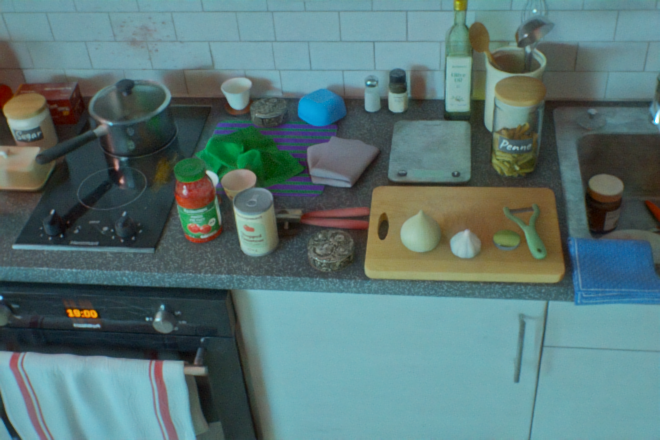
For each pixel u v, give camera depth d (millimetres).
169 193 1807
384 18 1907
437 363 1744
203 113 2031
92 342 1760
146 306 1668
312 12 1917
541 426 1840
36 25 2021
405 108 1977
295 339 1746
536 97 1662
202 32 1983
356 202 1755
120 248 1684
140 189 1824
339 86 2036
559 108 1957
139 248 1680
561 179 1769
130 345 1753
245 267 1630
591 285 1522
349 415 1892
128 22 1988
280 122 1975
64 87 2037
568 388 1749
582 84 1958
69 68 2090
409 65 1977
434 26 1906
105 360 1712
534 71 1787
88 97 2130
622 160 1917
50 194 1831
